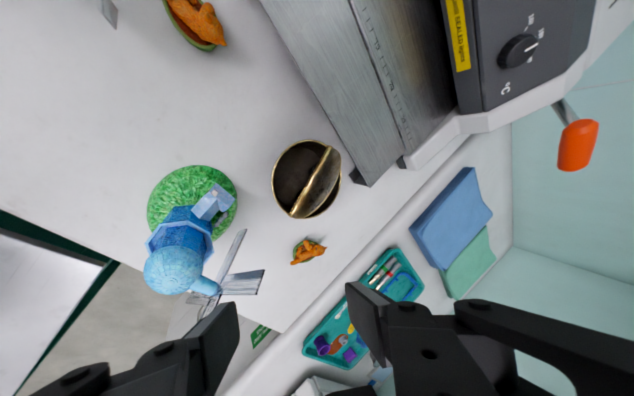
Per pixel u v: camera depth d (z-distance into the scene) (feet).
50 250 0.948
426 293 2.032
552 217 1.844
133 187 0.739
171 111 0.701
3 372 1.057
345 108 0.792
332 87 0.741
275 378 1.543
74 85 0.590
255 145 0.853
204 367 0.208
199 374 0.201
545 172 1.603
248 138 0.831
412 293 1.854
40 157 0.617
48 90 0.574
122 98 0.640
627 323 1.682
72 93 0.595
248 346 1.698
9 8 0.501
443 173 1.438
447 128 1.005
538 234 2.094
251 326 1.829
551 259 2.201
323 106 0.754
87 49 0.575
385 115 0.877
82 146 0.645
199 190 0.776
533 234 2.140
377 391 2.479
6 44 0.519
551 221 1.881
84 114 0.620
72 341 3.492
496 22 0.677
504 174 1.765
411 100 0.902
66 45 0.557
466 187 1.471
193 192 0.771
